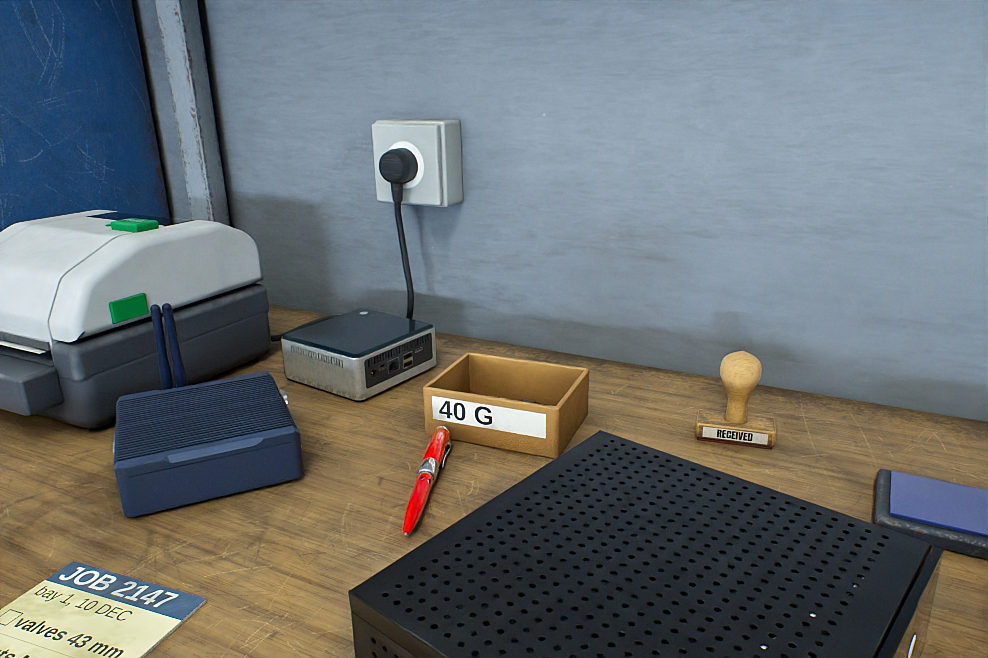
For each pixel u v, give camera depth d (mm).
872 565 352
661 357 771
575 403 611
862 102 619
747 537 374
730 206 693
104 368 628
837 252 662
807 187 657
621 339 786
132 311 644
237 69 922
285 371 741
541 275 808
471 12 755
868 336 671
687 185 706
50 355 640
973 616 413
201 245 701
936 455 581
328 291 963
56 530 505
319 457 593
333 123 878
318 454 597
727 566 352
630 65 697
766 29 636
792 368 711
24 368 616
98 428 647
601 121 726
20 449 618
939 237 623
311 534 493
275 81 900
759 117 659
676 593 335
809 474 556
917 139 609
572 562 357
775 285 695
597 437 478
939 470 559
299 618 417
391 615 324
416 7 783
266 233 984
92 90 922
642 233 740
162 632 407
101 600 433
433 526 499
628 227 745
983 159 593
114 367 637
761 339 717
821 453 586
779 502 404
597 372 751
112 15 933
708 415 614
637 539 373
